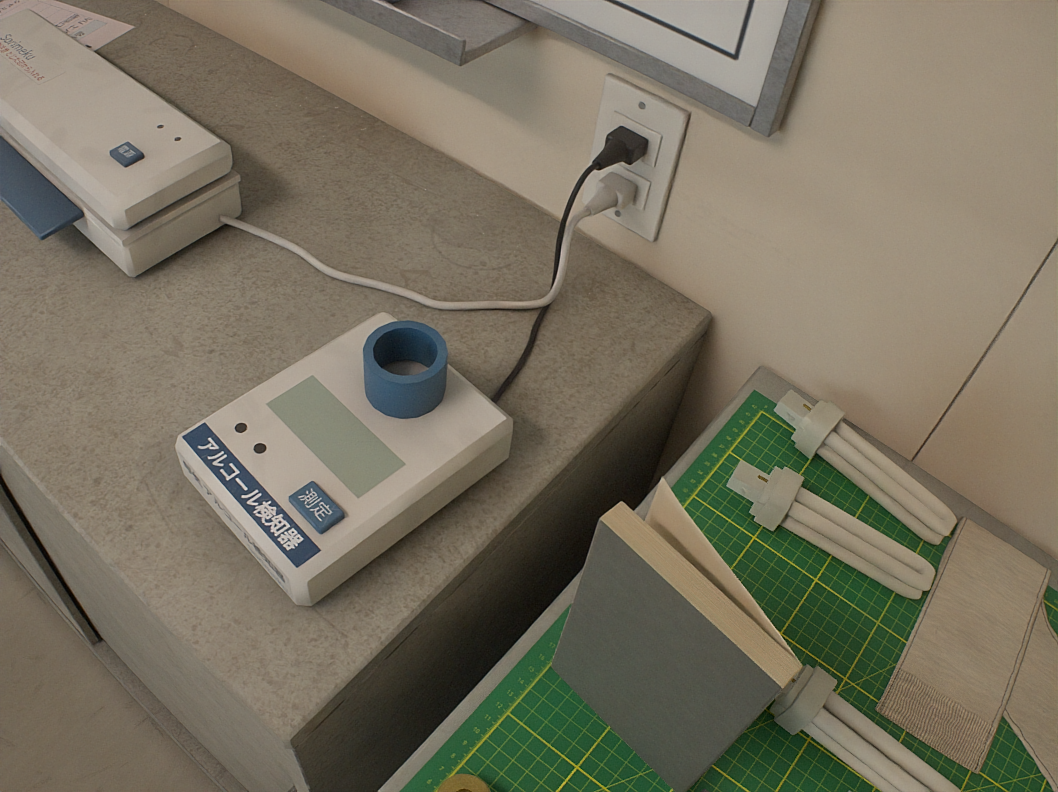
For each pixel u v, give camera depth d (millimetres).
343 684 487
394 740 644
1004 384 566
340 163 772
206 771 1203
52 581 1126
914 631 556
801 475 630
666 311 695
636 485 830
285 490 507
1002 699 525
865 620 560
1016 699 528
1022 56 438
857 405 664
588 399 631
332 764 553
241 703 479
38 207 646
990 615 565
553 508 633
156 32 899
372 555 520
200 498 549
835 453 626
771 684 356
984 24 442
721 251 666
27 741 1240
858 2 483
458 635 620
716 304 700
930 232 542
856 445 620
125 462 559
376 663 509
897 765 486
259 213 721
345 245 706
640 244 715
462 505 566
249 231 696
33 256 668
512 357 649
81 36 886
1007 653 547
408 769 477
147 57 865
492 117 736
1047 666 545
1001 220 504
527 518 594
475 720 497
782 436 651
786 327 667
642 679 442
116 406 585
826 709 503
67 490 540
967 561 591
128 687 1254
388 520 508
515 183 766
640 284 711
